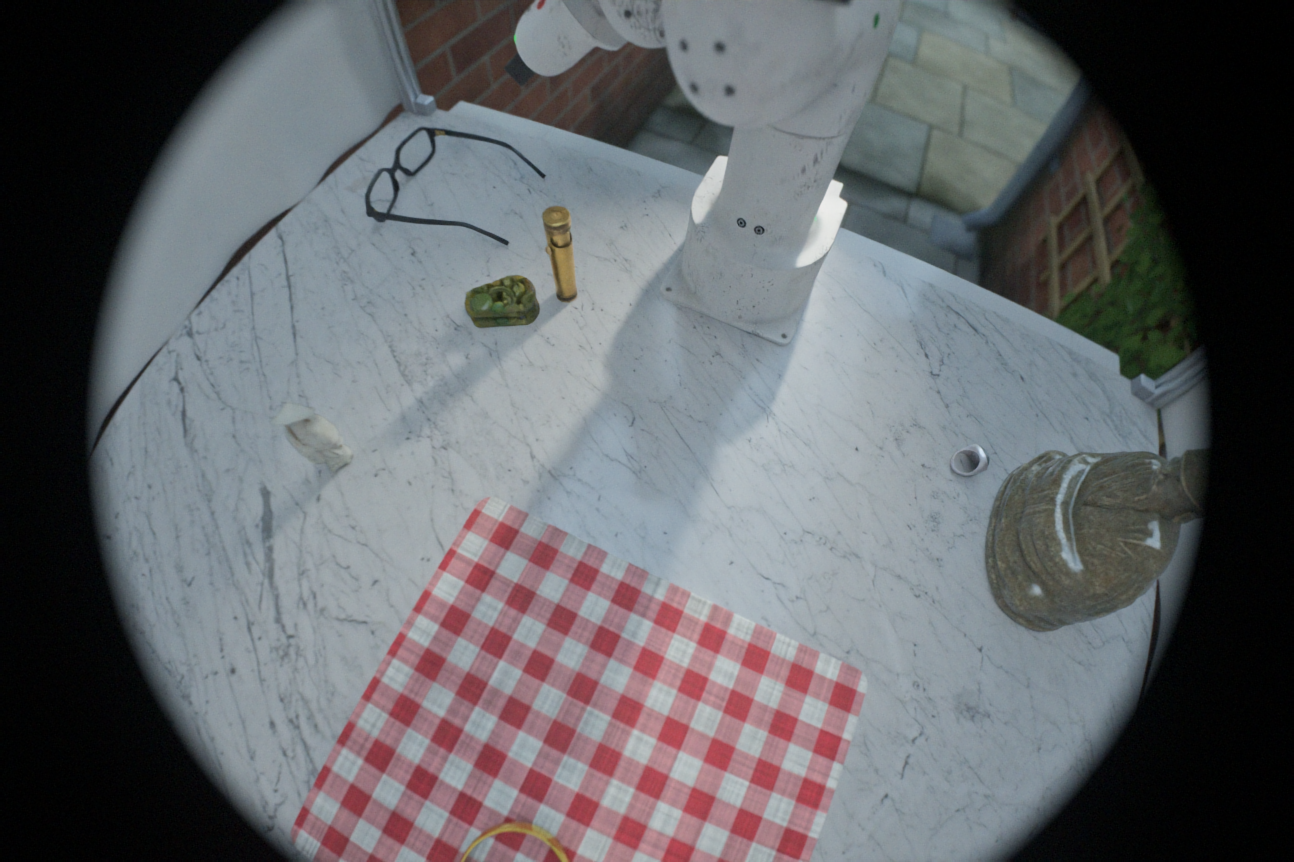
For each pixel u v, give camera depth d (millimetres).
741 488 377
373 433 378
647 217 493
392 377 400
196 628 306
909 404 418
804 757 300
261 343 408
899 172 1920
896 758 302
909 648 333
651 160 536
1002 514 361
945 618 343
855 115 289
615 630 328
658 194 509
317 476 361
